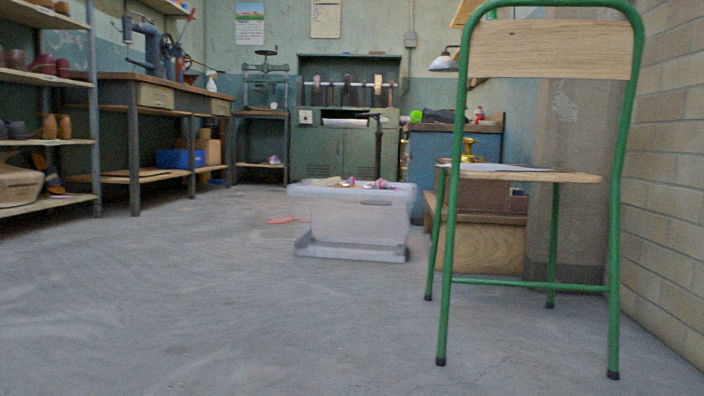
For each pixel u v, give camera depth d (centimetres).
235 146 467.5
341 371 107.3
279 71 497.9
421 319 139.5
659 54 136.4
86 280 165.6
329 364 110.4
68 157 302.1
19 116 261.8
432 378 105.5
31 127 270.6
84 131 316.4
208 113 391.6
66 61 253.1
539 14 215.0
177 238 234.1
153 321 132.0
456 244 188.1
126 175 306.3
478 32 103.5
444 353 111.4
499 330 133.3
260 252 211.8
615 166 107.0
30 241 219.0
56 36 287.2
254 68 471.4
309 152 456.6
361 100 482.8
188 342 119.6
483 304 153.9
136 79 277.5
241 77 502.8
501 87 287.0
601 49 100.8
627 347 125.0
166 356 111.9
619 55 101.0
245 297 153.4
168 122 431.7
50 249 205.8
